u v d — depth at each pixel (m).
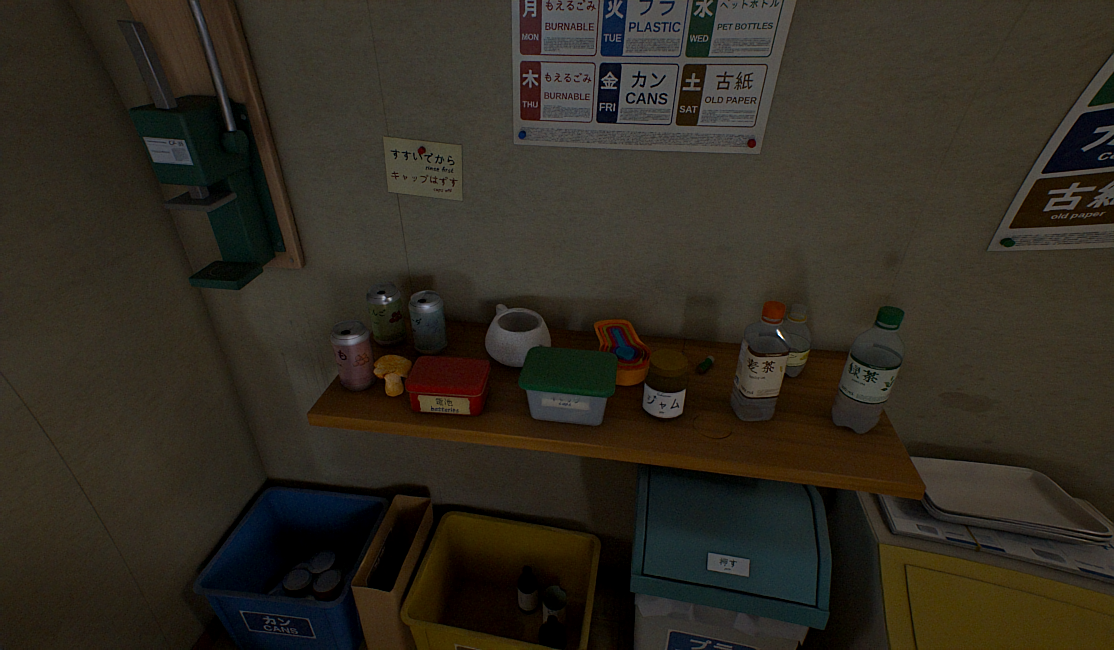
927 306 1.092
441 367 1.033
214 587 1.456
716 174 1.035
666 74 0.967
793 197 1.032
